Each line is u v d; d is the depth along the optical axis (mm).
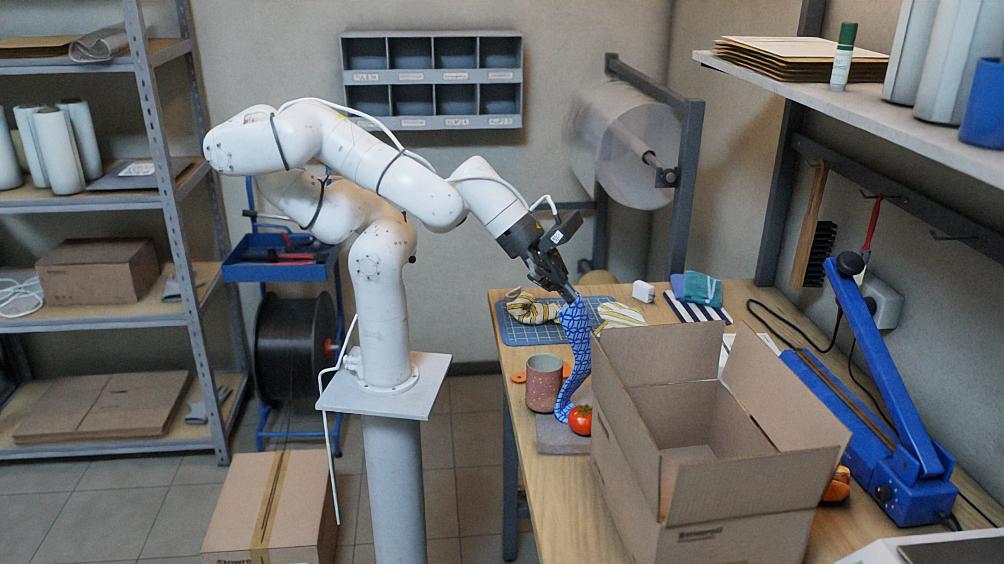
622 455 1002
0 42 1963
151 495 2364
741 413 1094
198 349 2293
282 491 2004
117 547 2154
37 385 2738
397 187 1100
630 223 2830
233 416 2596
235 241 2676
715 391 1174
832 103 1031
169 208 2080
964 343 1171
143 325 2234
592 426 1156
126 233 2614
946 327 1213
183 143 2496
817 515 1079
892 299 1318
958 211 1173
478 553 2157
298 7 2345
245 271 2254
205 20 2329
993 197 1096
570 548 1018
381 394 1336
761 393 1050
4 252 2591
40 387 2726
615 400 988
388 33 2323
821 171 1434
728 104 2062
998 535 916
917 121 930
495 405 2859
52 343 2773
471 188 1160
